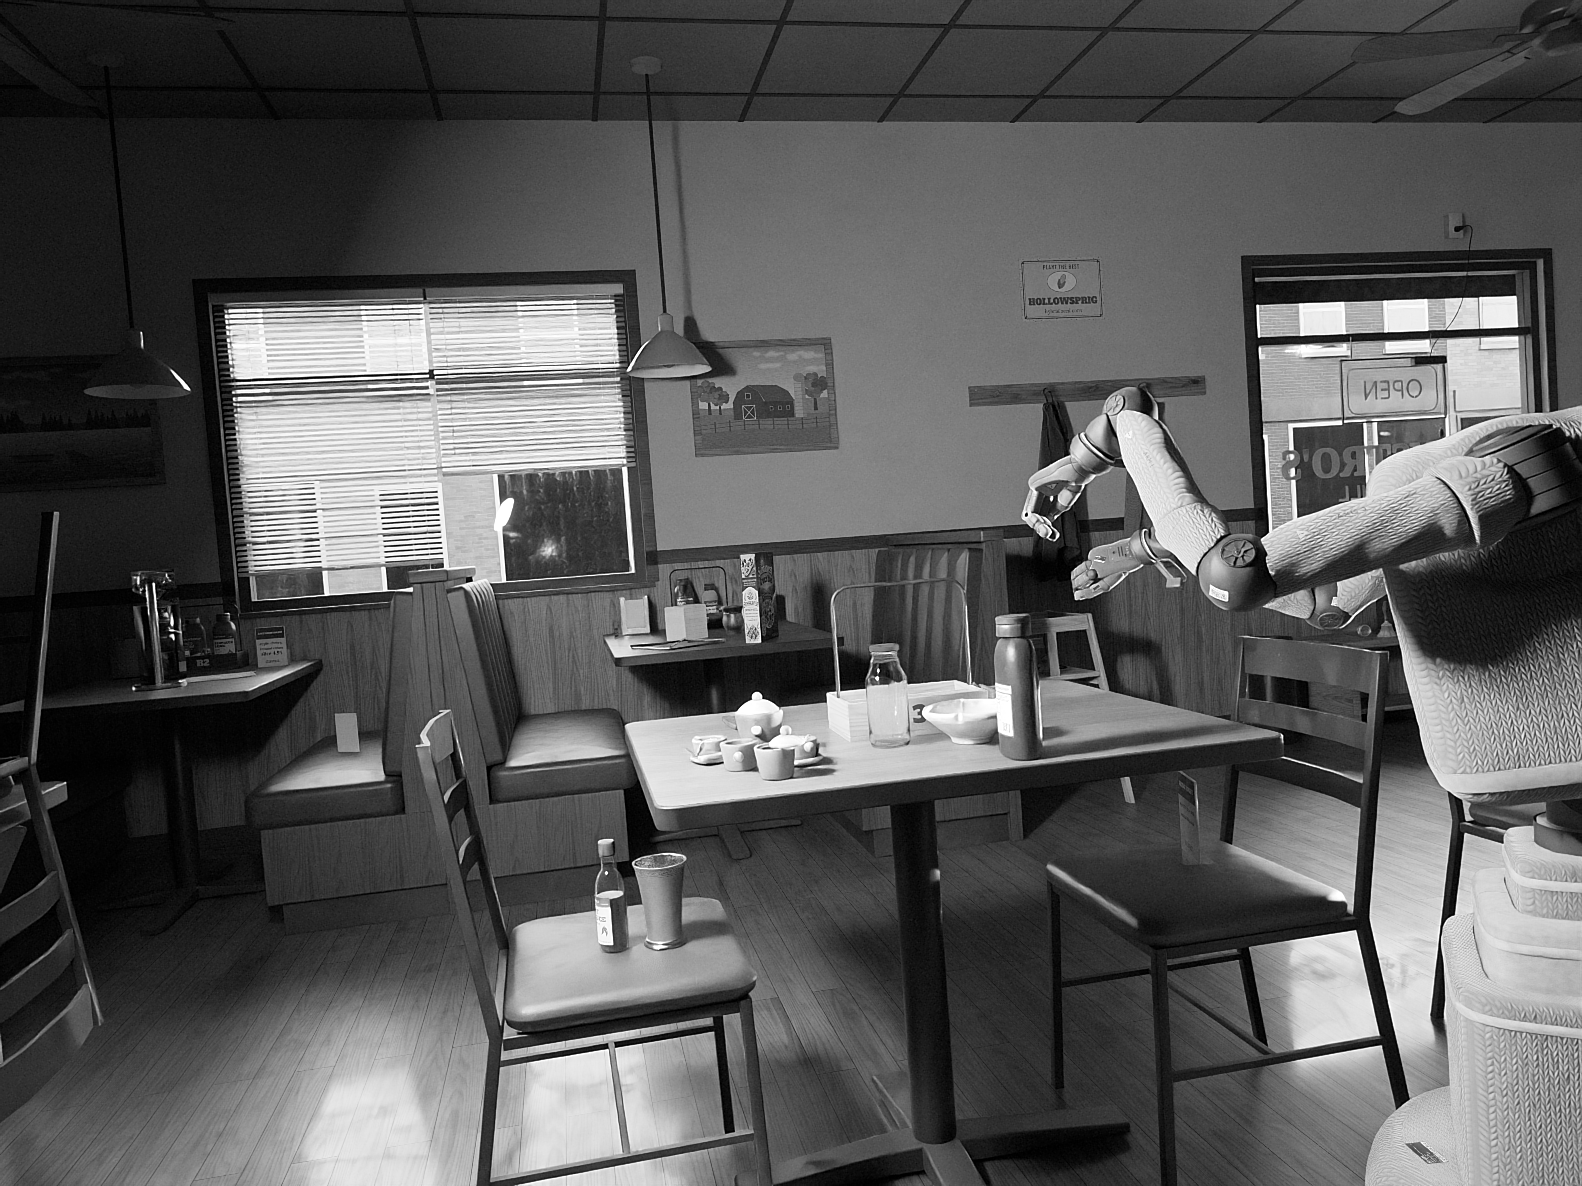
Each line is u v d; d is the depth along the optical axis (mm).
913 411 4920
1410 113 4191
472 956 1575
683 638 3948
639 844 4147
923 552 4226
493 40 3844
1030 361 5021
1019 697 1550
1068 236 5040
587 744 3697
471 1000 2780
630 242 4655
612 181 4633
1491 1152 1396
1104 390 5077
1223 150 5180
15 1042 2729
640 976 1661
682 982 1645
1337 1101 2026
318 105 4274
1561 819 1446
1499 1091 1384
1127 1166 1869
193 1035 2691
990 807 3811
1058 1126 1937
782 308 4790
